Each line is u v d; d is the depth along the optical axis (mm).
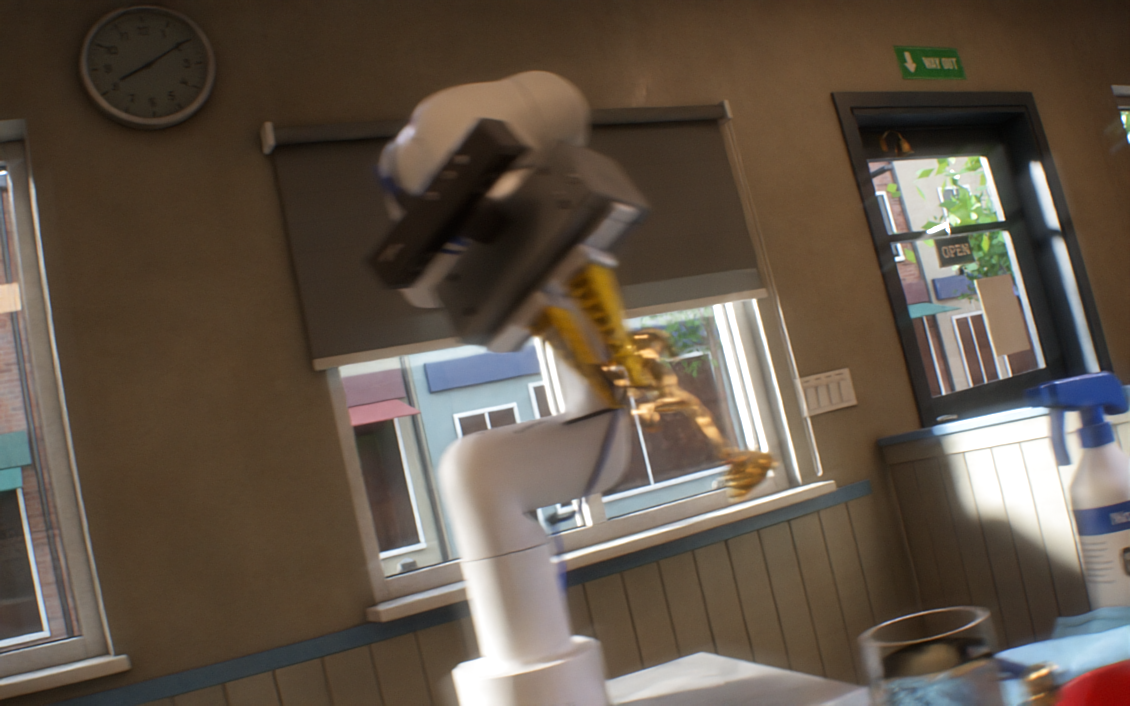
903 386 3259
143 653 2115
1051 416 798
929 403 3278
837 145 3349
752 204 3059
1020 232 3918
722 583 2795
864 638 505
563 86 722
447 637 2422
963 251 3574
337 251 2486
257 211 2433
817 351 3123
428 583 2487
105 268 2244
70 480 2232
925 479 3012
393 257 642
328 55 2599
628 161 2935
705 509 2886
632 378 622
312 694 2253
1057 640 779
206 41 2415
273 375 2372
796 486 3013
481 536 896
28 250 2287
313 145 2519
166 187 2344
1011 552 2764
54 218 2212
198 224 2362
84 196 2252
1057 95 4012
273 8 2555
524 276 656
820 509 2998
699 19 3193
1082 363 3818
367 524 2450
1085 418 803
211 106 2431
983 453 2808
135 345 2242
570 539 2682
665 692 989
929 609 3063
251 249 2408
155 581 2159
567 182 637
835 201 3290
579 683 871
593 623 2599
